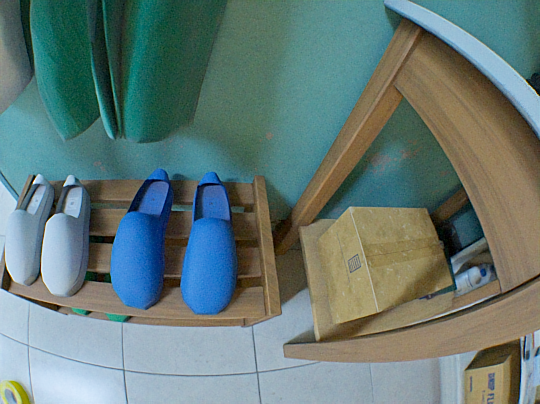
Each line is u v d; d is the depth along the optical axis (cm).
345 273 48.3
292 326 70.1
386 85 27.3
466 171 17.4
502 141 12.4
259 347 64.7
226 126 40.5
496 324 11.4
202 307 35.3
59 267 29.5
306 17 23.7
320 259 59.4
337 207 69.9
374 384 63.0
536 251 9.0
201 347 60.9
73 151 37.7
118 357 52.2
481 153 15.2
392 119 40.6
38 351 41.8
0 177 34.9
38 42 11.1
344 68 31.2
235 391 55.9
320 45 27.7
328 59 29.9
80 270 33.3
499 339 10.5
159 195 44.7
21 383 31.3
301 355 52.4
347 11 22.3
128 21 13.3
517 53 17.4
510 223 12.2
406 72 23.8
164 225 42.3
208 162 48.2
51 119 20.8
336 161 42.2
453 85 17.0
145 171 47.6
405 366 67.9
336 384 61.8
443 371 65.4
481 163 15.4
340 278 50.1
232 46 27.2
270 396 56.8
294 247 84.7
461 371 55.2
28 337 42.5
